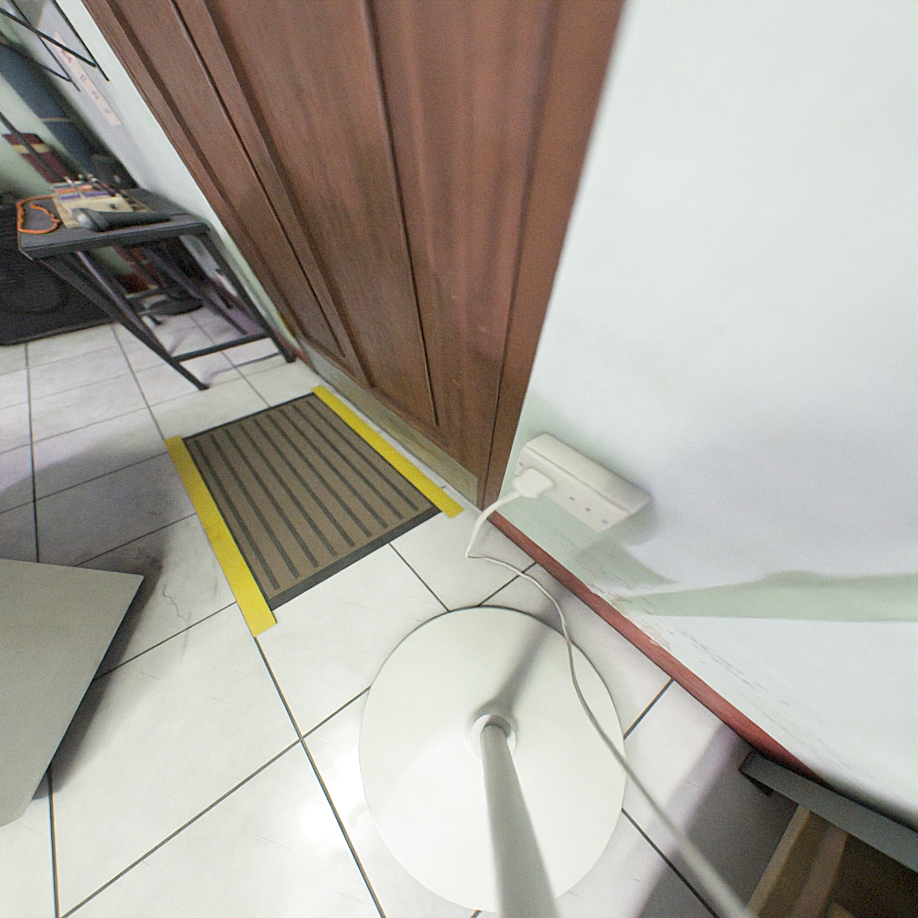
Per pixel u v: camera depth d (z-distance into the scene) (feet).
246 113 1.102
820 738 1.059
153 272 5.137
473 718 1.464
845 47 0.284
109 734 1.604
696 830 1.363
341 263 1.376
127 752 1.558
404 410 2.231
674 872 1.290
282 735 1.591
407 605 1.994
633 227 0.491
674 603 1.173
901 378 0.392
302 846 1.351
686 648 1.354
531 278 0.688
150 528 2.392
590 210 0.519
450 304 0.972
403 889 1.273
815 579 0.669
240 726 1.617
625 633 1.813
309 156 1.027
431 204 0.764
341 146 0.886
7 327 4.158
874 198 0.324
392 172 0.817
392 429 2.761
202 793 1.460
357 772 1.498
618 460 0.874
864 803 1.130
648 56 0.369
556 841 1.291
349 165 0.914
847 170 0.324
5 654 1.356
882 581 0.571
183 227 2.475
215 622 1.946
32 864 1.330
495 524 2.327
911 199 0.309
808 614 0.746
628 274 0.541
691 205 0.427
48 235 2.315
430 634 1.815
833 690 0.857
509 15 0.438
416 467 2.749
